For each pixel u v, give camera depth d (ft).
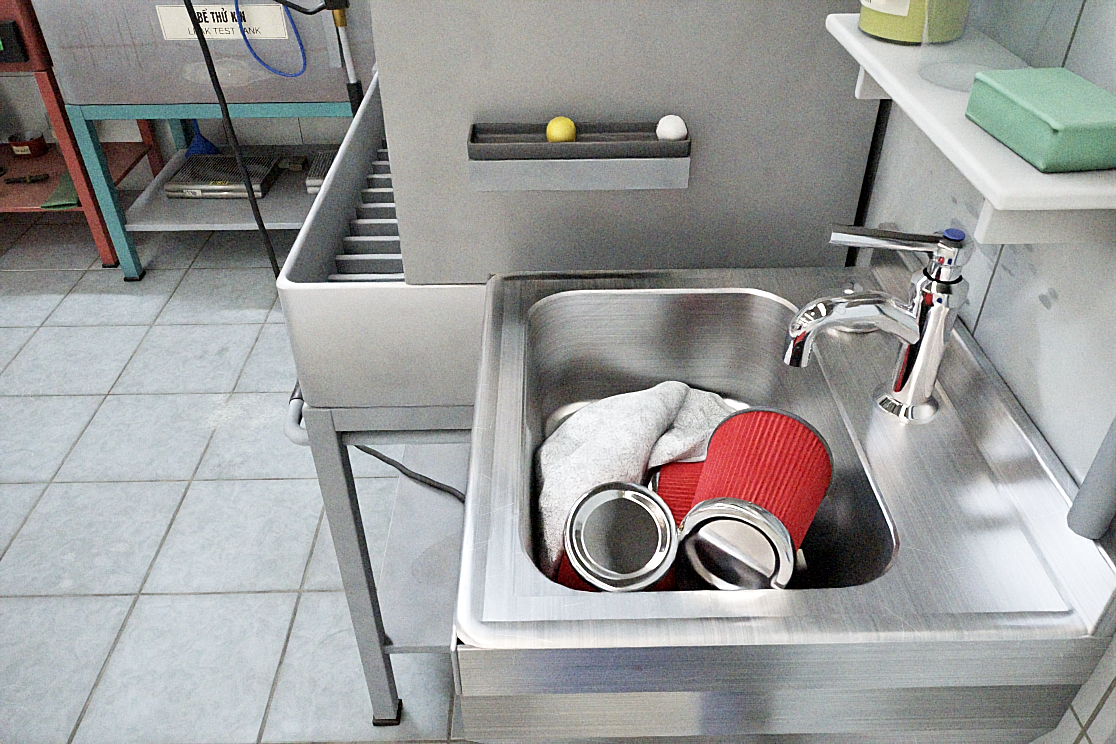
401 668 4.832
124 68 7.048
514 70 2.544
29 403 6.747
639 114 2.629
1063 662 1.667
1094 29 1.655
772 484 1.760
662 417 2.295
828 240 1.876
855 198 2.808
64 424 6.541
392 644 4.230
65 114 7.596
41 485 6.017
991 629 1.628
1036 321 1.868
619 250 2.906
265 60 7.031
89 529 5.683
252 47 6.968
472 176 2.563
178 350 7.312
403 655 4.899
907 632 1.624
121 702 4.673
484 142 2.614
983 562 1.764
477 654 1.619
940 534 1.826
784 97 2.606
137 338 7.458
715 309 2.655
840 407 2.177
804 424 1.927
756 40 2.505
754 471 1.785
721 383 2.791
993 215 1.535
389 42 2.490
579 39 2.494
